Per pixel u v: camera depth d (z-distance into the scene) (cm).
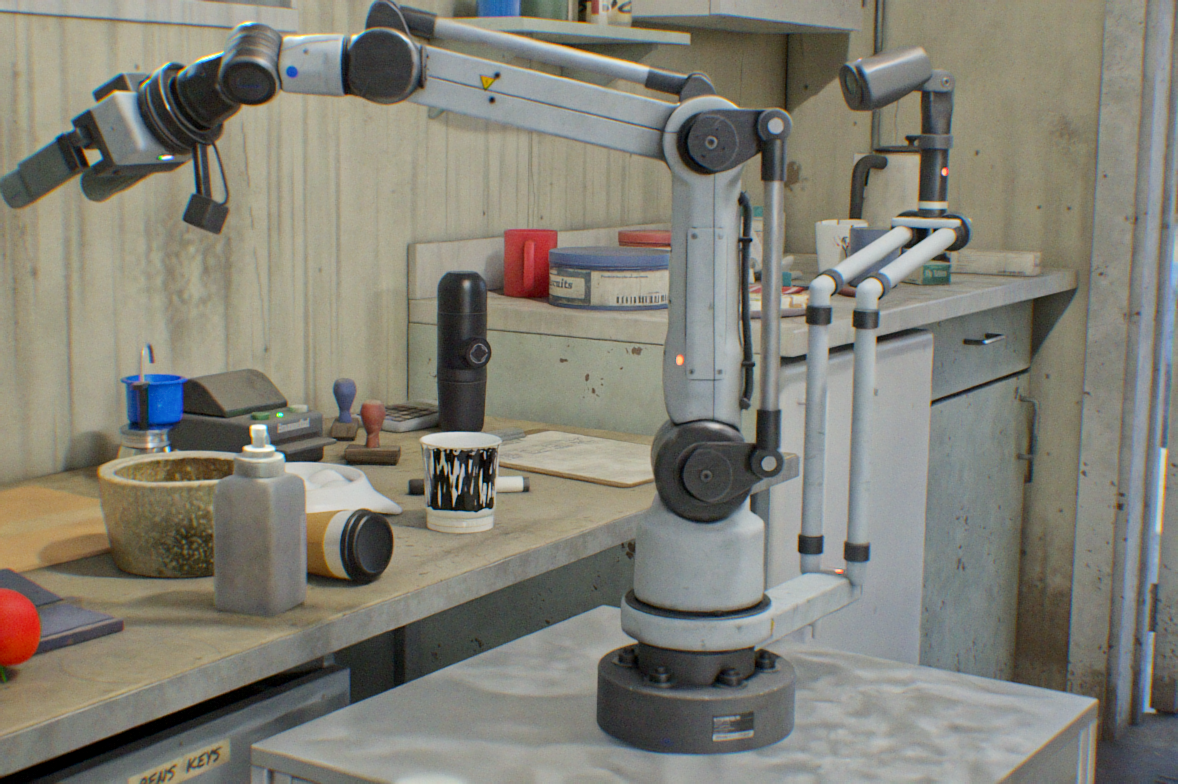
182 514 161.0
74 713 127.6
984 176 346.1
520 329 254.1
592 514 192.1
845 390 255.1
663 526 139.3
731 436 137.7
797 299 251.2
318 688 154.2
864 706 149.3
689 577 138.3
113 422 216.8
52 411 208.5
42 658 138.9
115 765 134.6
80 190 209.0
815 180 364.4
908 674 158.1
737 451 136.9
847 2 331.3
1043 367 344.5
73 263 209.2
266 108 234.6
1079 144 335.9
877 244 167.1
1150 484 347.2
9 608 131.8
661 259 254.0
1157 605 359.6
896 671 158.9
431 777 131.8
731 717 137.2
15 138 200.3
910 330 281.4
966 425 315.6
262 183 235.3
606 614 175.6
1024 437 344.3
